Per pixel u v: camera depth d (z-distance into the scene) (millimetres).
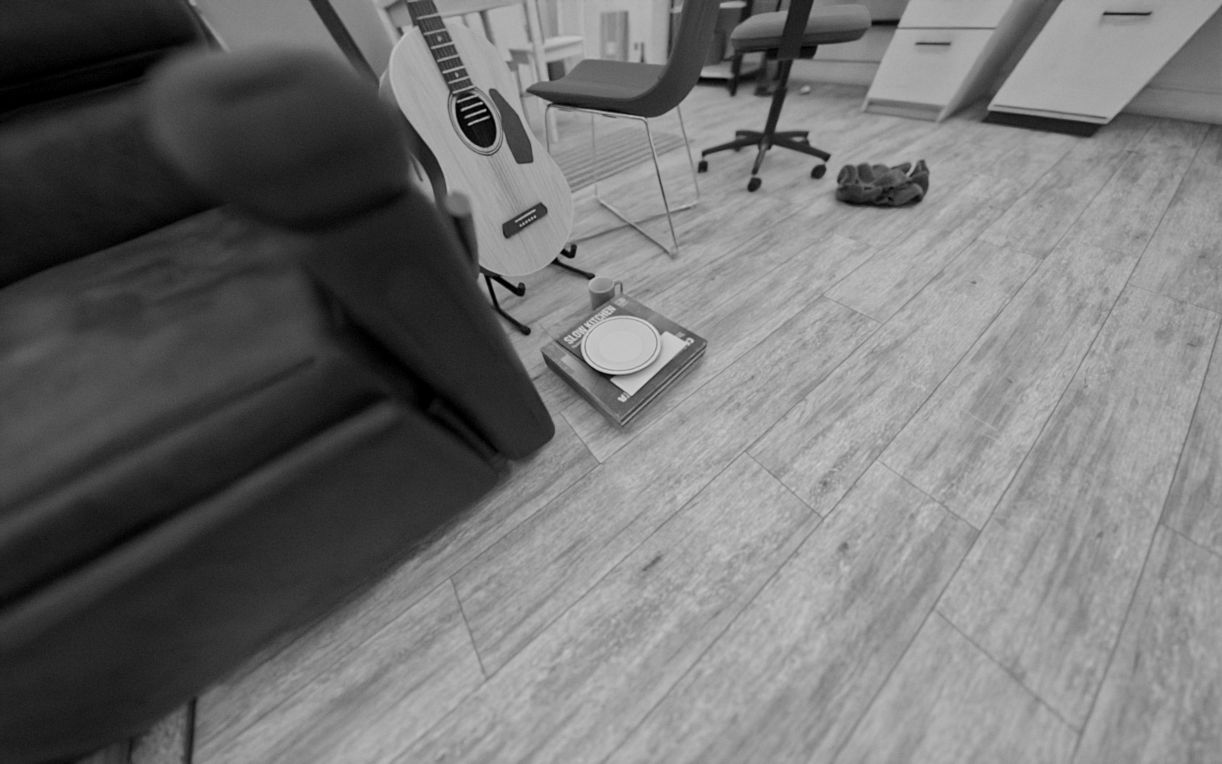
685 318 864
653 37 2520
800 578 477
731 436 635
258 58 143
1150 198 974
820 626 440
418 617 501
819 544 502
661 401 706
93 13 380
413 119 556
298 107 151
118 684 274
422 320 274
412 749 408
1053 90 1270
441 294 269
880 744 365
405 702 438
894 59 1538
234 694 462
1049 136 1330
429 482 374
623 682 428
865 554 486
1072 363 645
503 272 771
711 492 572
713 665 428
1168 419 552
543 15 3258
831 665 414
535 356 839
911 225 1019
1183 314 687
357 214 203
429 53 545
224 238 388
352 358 278
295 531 293
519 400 434
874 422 618
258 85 143
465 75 589
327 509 301
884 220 1055
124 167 453
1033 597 429
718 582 486
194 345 253
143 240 443
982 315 753
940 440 580
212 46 499
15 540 197
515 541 558
